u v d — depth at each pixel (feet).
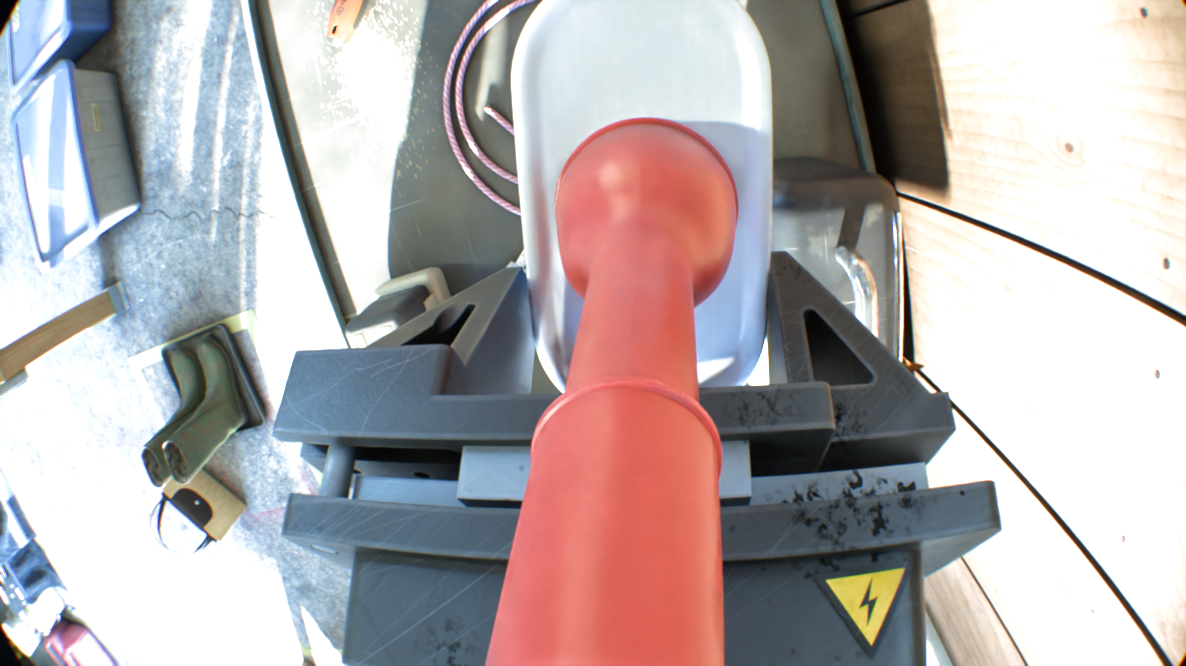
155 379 5.268
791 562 0.231
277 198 4.622
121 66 4.092
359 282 1.565
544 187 0.404
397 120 1.417
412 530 0.251
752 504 0.262
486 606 0.240
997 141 0.902
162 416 5.427
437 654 0.229
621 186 0.294
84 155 3.586
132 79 4.155
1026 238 0.900
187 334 5.070
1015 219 0.920
